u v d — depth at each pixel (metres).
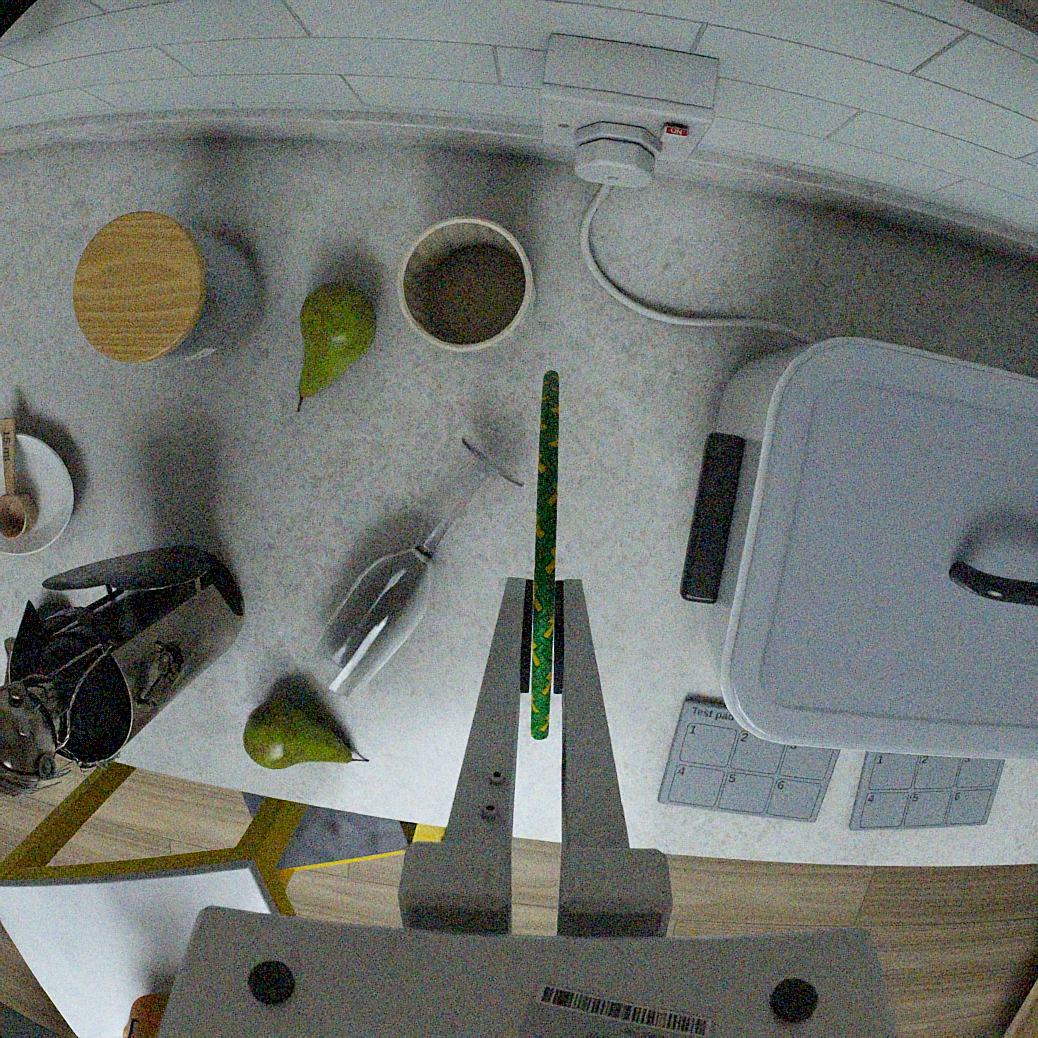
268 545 0.640
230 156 0.576
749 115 0.425
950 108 0.336
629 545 0.634
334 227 0.588
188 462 0.627
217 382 0.614
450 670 0.658
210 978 0.089
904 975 1.771
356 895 1.734
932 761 0.661
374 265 0.594
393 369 0.610
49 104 0.463
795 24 0.291
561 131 0.406
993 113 0.323
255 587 0.647
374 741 0.673
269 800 0.817
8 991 1.896
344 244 0.591
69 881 0.705
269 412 0.618
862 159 0.459
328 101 0.493
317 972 0.092
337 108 0.509
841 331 0.596
